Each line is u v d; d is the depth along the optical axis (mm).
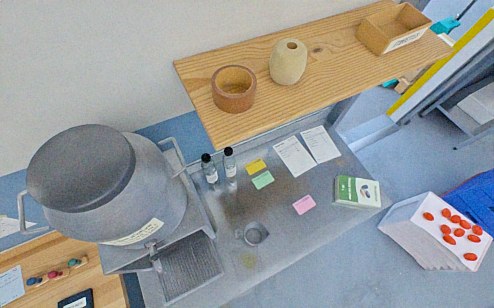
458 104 2212
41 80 432
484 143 2322
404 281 1703
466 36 1604
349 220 1002
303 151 1147
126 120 614
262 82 508
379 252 1786
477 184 1655
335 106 1205
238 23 523
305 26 609
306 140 1178
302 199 1033
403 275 1721
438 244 1514
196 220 641
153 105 614
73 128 417
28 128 503
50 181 367
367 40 574
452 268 1510
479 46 1567
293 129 1185
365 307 1612
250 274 885
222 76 462
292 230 970
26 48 381
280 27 591
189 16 458
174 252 902
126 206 414
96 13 384
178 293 839
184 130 776
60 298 883
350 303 1618
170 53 507
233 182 1054
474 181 1795
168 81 570
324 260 1738
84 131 412
